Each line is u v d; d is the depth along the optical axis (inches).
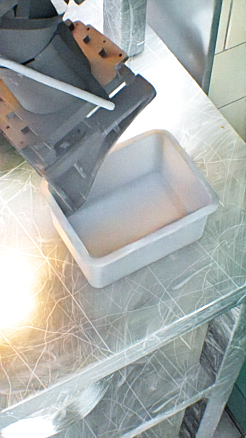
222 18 31.36
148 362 40.19
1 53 19.42
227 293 27.38
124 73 21.71
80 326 26.64
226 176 29.92
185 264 27.94
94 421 38.53
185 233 27.23
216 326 35.58
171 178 28.99
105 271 26.28
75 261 27.93
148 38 33.59
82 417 38.50
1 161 30.11
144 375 39.83
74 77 21.10
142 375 39.82
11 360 25.96
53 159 21.66
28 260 27.92
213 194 26.65
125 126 22.65
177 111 31.51
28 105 21.58
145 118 31.30
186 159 27.38
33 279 27.53
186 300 27.21
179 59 34.74
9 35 18.88
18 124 22.20
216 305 27.56
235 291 27.48
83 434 38.17
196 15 31.51
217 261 28.02
